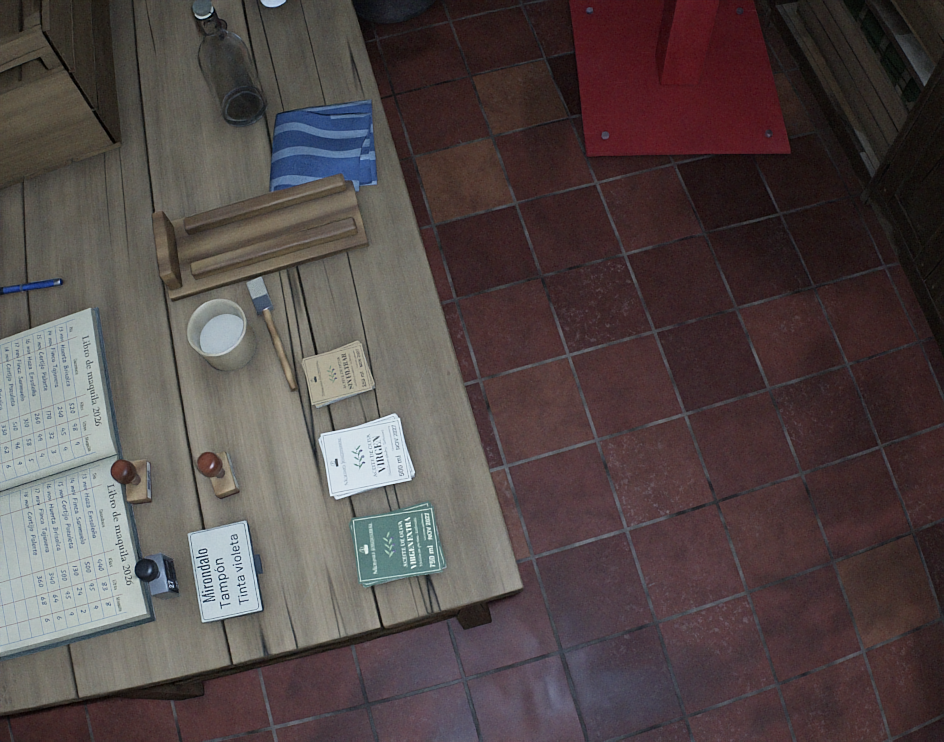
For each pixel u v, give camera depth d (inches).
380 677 69.56
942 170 67.60
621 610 70.44
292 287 47.44
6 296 48.34
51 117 47.07
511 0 92.71
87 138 49.70
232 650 40.99
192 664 40.82
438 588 41.61
